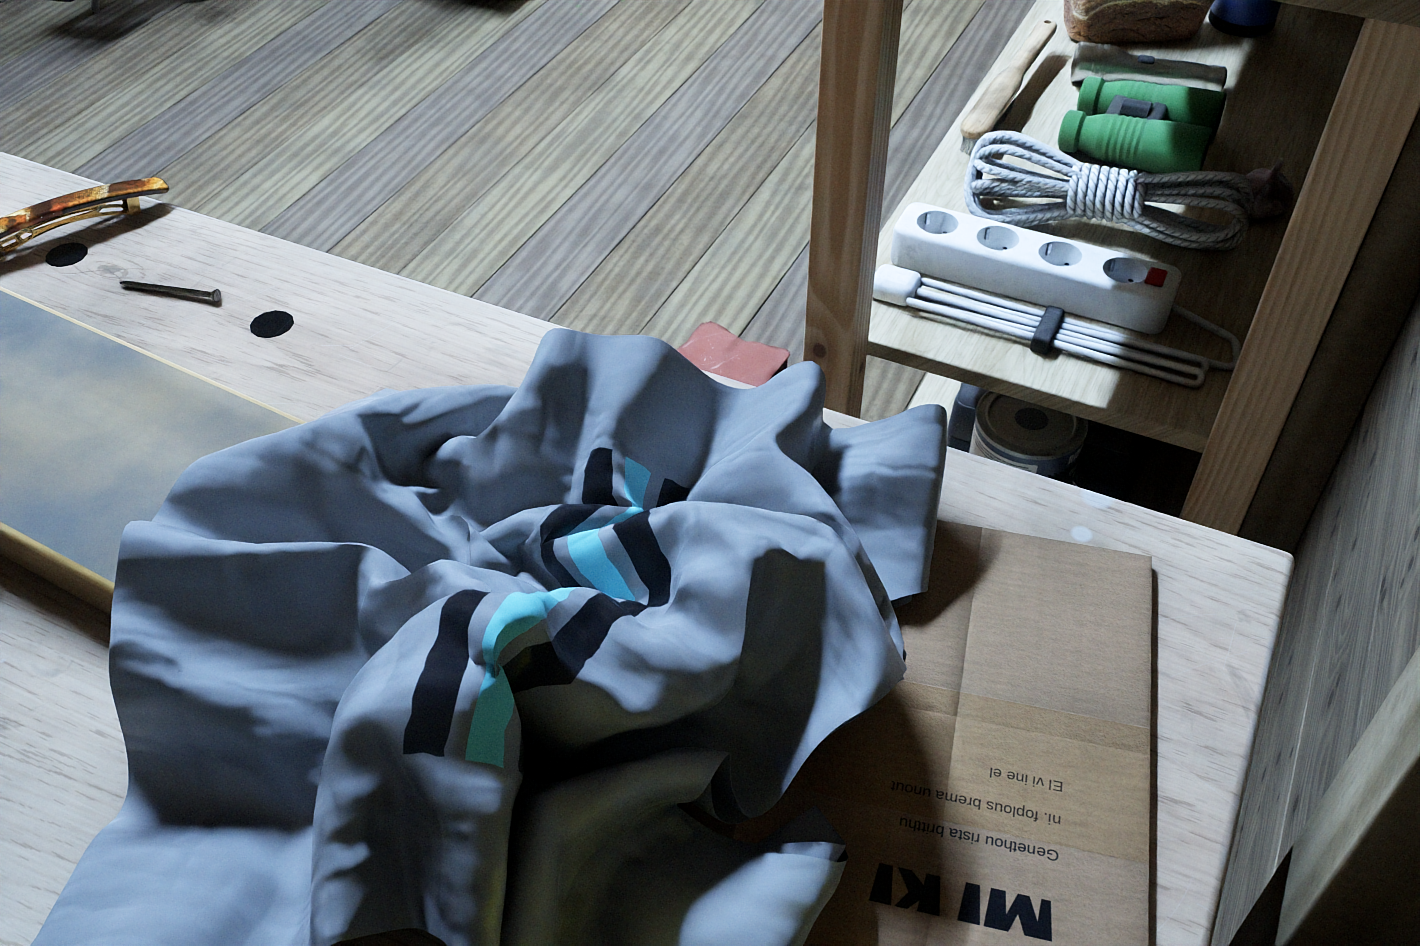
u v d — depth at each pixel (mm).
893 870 371
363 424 439
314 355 543
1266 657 428
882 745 401
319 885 318
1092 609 438
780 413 446
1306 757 691
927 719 407
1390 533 671
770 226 2130
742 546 374
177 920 341
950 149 1361
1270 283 886
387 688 333
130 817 388
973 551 457
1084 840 377
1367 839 325
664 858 369
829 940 357
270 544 402
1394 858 326
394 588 384
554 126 2362
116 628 382
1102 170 1212
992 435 1240
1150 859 377
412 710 324
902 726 406
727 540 378
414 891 332
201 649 392
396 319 559
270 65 2535
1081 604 439
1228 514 1032
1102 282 1129
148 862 364
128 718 385
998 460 1239
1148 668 420
